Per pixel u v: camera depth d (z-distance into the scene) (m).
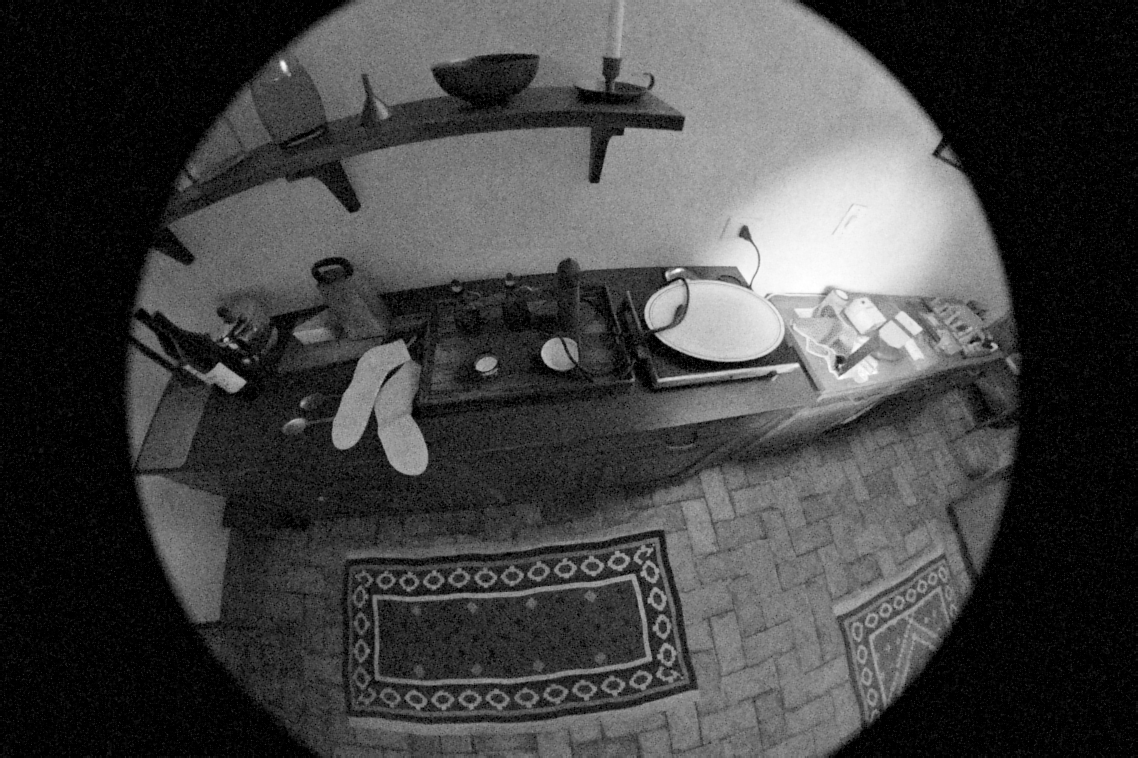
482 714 0.912
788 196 0.661
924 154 0.509
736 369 0.608
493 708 0.927
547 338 0.684
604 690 0.979
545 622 1.114
